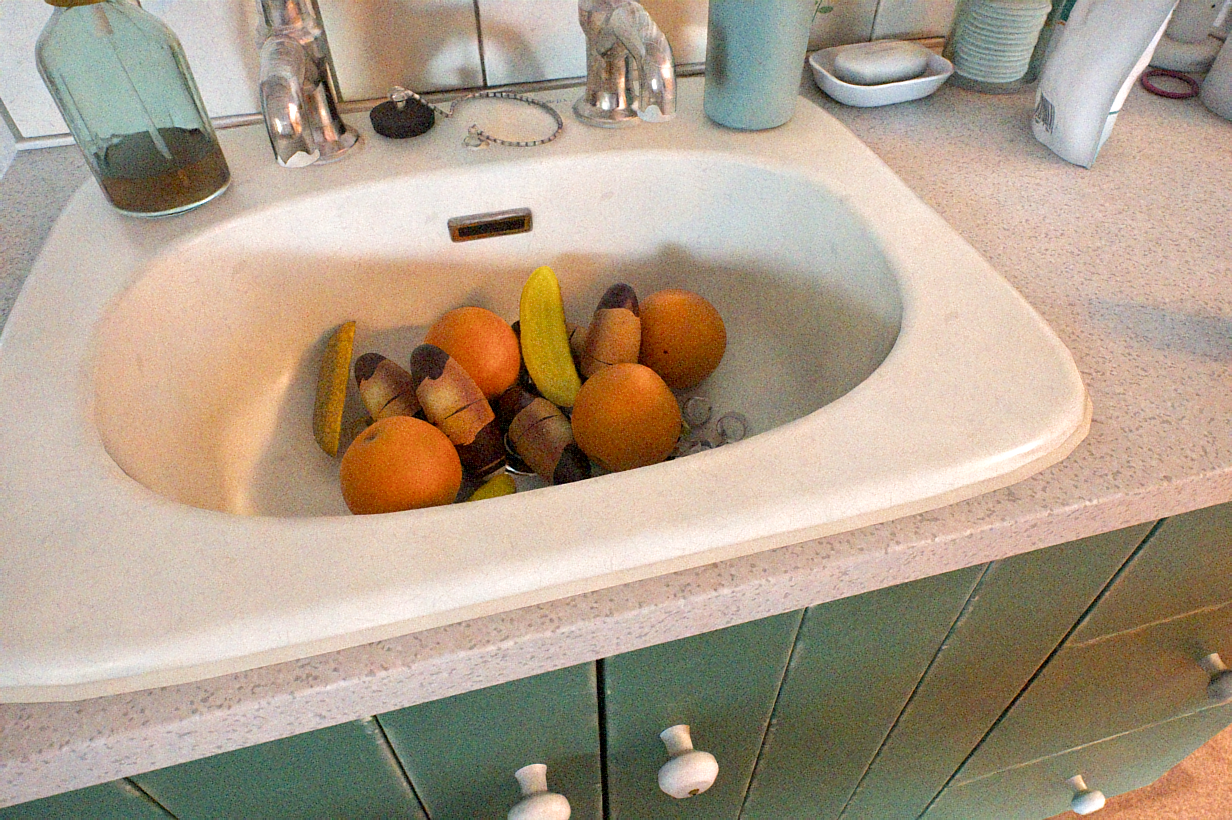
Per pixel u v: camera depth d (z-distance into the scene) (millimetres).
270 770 363
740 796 579
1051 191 532
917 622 440
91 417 367
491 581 303
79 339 403
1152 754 866
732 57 530
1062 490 349
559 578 309
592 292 605
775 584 320
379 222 530
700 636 382
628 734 443
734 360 582
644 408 461
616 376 470
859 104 616
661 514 323
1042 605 472
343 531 317
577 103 586
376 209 524
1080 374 399
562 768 453
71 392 375
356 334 567
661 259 593
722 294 597
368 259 542
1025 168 555
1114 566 459
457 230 546
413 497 440
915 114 616
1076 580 458
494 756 417
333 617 292
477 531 318
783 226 546
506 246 569
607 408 461
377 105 571
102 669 281
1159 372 404
